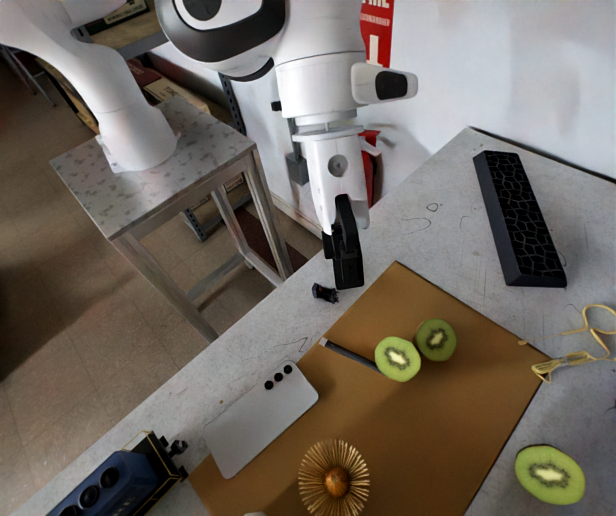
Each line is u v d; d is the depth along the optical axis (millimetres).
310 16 277
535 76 602
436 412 416
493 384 427
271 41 288
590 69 540
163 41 1187
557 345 447
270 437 416
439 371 445
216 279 1530
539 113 635
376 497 374
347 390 445
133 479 339
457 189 635
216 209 1838
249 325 519
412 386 438
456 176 655
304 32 283
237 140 818
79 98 1881
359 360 460
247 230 1852
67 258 1893
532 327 465
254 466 406
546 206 586
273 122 1389
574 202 583
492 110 696
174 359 1454
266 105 1346
